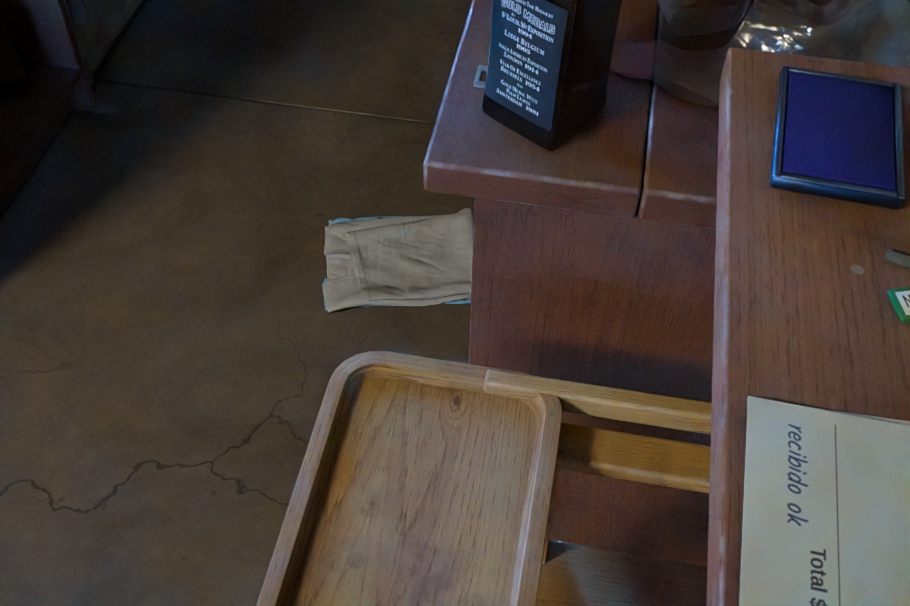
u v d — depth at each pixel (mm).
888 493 480
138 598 1588
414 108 2361
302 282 2013
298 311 1965
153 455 1754
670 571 1020
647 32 1027
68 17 2172
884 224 600
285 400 1831
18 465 1739
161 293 1991
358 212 2140
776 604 444
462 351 1907
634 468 866
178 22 2570
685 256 940
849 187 603
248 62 2466
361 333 1932
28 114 2147
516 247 971
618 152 910
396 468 846
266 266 2039
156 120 2325
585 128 931
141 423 1797
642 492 1246
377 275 2002
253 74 2437
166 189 2179
